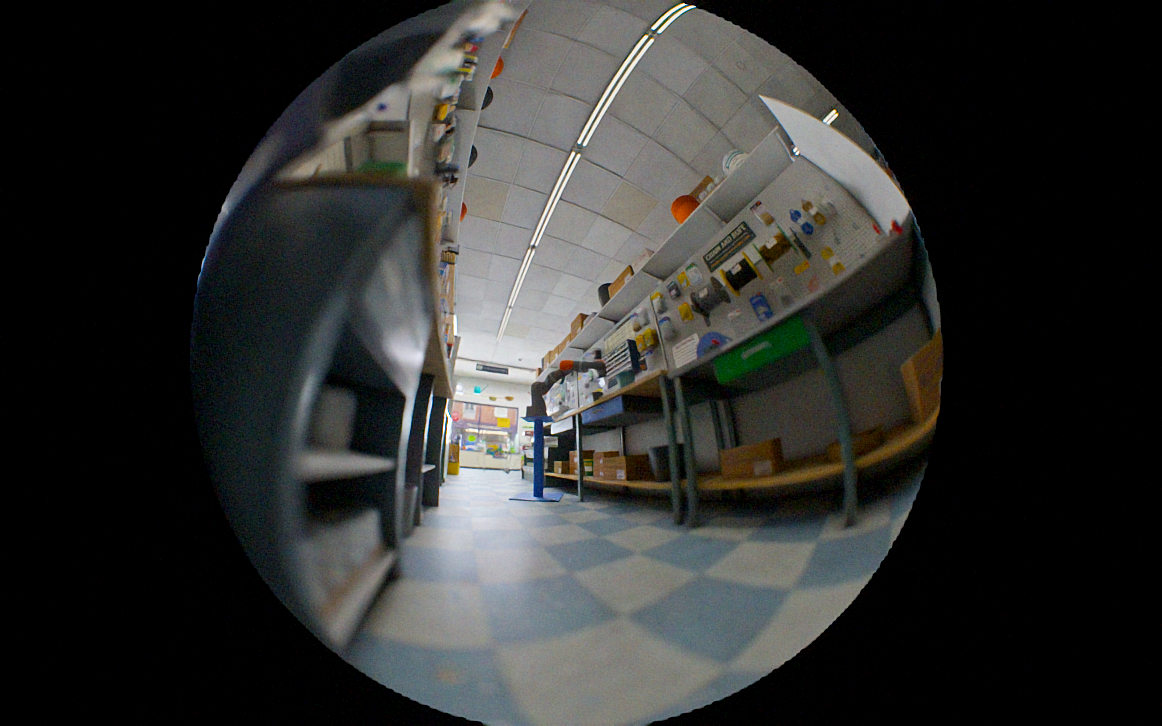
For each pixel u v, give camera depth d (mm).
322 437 267
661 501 1533
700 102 1143
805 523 432
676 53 689
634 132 1616
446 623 240
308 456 176
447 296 3327
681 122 1414
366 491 435
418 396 1118
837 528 270
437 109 722
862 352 547
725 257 1460
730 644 121
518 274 3596
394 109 530
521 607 356
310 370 157
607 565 601
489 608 334
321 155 313
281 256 151
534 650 204
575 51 834
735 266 1183
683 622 240
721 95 984
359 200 244
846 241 573
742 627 152
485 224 2697
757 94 775
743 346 815
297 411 134
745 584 292
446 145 1008
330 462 208
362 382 503
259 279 124
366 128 453
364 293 243
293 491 104
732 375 850
